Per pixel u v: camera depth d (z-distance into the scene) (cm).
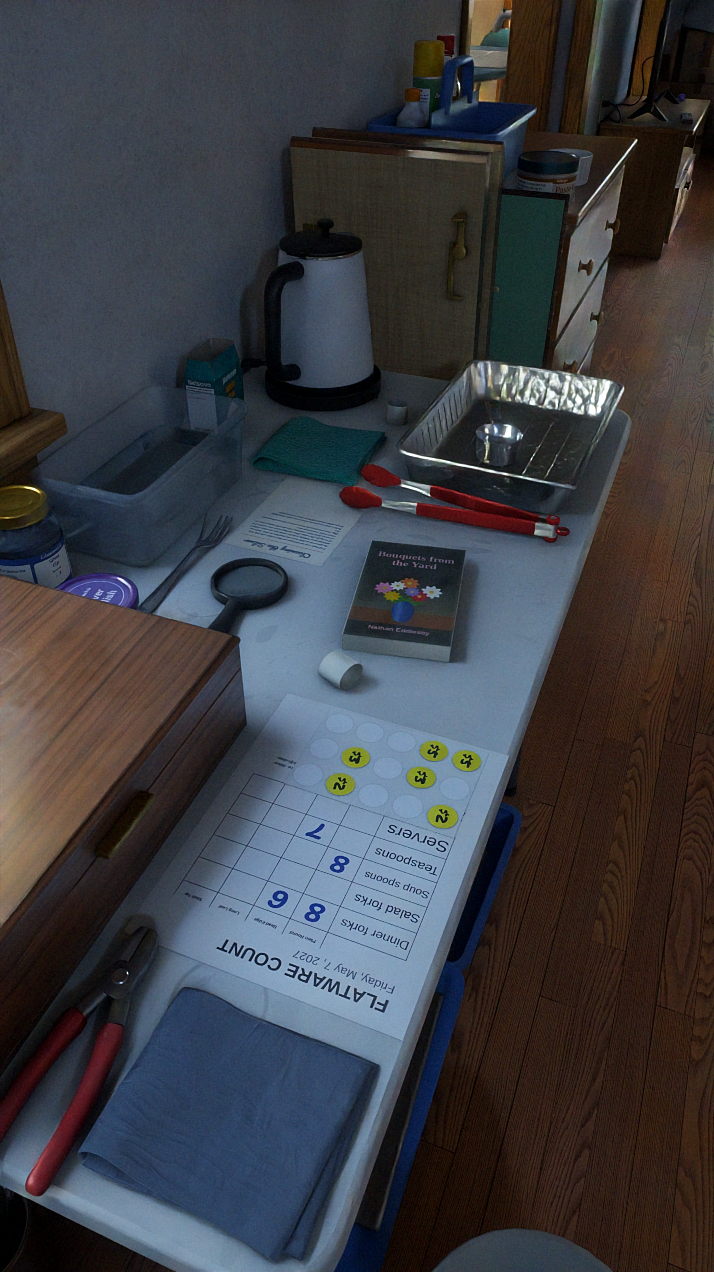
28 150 93.7
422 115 162.3
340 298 127.0
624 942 148.7
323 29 147.8
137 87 107.6
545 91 302.2
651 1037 136.1
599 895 155.8
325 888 68.8
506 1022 137.9
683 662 204.4
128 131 107.9
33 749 65.7
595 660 204.8
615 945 148.3
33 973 58.4
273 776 77.7
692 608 220.3
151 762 66.9
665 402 313.0
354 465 118.9
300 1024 60.5
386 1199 103.3
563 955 146.8
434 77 164.4
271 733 81.8
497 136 155.7
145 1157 53.0
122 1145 52.8
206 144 124.0
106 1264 113.1
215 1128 54.5
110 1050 57.7
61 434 101.7
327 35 149.5
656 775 177.5
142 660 73.5
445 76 160.6
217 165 127.8
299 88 144.8
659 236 438.1
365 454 121.3
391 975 63.2
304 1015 61.0
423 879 69.5
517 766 168.3
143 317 119.7
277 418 132.8
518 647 91.6
